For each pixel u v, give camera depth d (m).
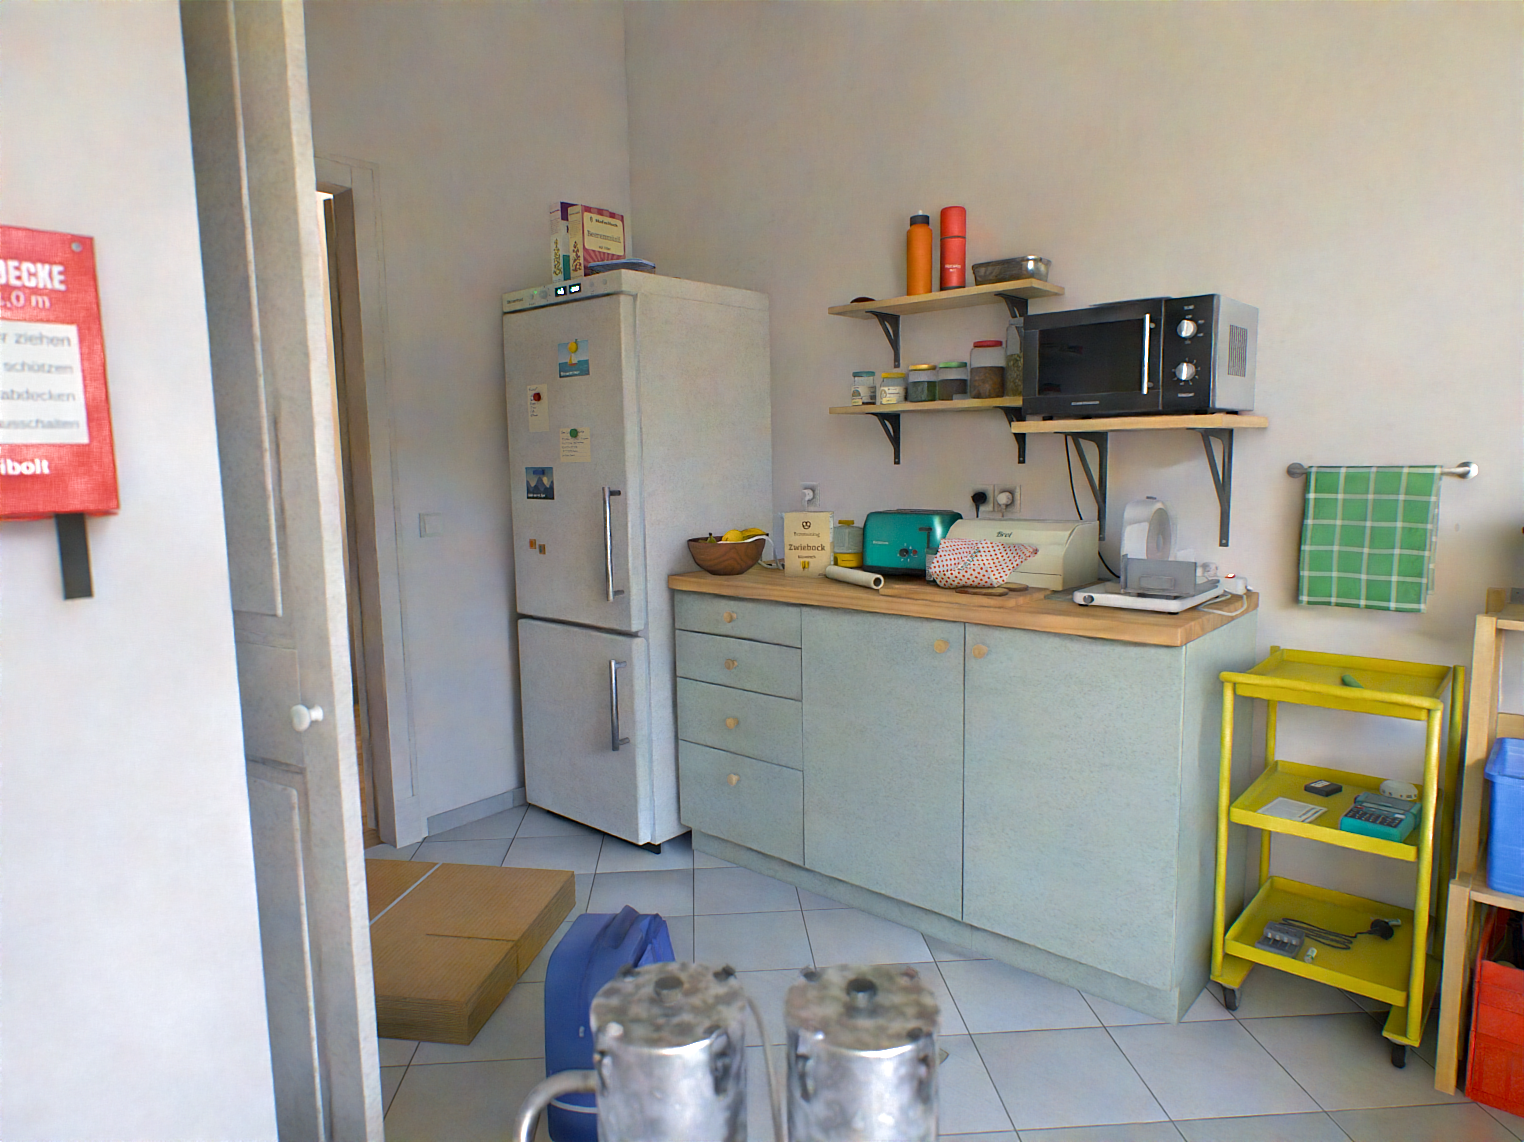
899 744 2.452
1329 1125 1.793
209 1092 1.120
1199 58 2.347
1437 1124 1.790
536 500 3.141
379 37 2.938
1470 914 1.935
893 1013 0.938
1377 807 2.021
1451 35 2.024
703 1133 0.913
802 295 3.219
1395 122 2.103
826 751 2.614
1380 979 1.987
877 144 2.968
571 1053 1.720
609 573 2.846
